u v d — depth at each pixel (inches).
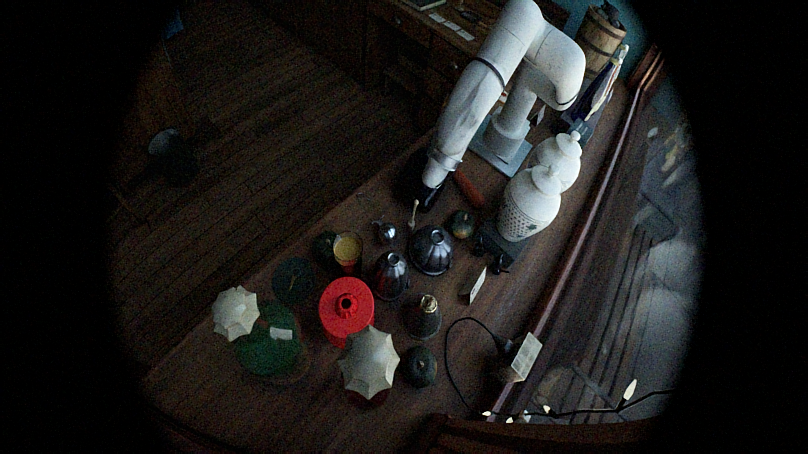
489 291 26.59
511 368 18.17
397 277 22.13
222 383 19.67
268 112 85.43
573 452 6.28
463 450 12.30
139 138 59.95
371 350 9.36
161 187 67.64
